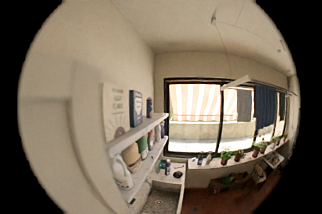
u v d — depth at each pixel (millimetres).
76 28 183
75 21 147
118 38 538
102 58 440
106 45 444
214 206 612
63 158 68
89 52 334
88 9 166
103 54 440
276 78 576
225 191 816
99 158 146
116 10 388
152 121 732
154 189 934
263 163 680
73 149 95
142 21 638
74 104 105
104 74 482
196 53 1219
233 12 246
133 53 788
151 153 830
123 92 415
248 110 603
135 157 544
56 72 62
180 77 1350
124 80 697
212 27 601
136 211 429
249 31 344
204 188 1189
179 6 419
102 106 284
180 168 1177
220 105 1232
